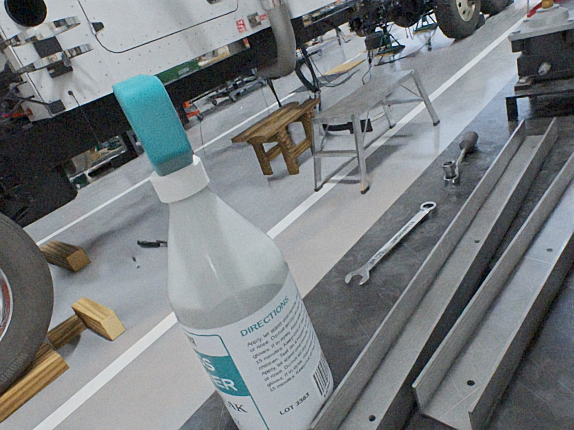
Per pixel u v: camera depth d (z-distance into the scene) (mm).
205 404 406
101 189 5354
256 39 3922
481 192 533
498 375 309
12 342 2092
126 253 3343
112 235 3794
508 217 484
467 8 5875
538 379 320
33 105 2545
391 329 387
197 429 383
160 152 240
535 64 721
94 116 2966
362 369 356
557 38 688
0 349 2067
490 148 670
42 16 2362
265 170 3811
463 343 361
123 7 2575
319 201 3022
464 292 400
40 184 2986
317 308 473
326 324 447
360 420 335
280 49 3207
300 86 6947
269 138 3517
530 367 331
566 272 399
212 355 296
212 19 3027
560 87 678
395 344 390
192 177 269
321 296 489
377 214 2602
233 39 3166
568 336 343
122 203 4539
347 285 488
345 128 4085
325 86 6314
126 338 2330
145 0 2668
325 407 323
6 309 2085
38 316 2161
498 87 3851
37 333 2168
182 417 1717
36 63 2079
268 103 6600
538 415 298
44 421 1965
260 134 3359
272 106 6313
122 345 2285
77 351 2376
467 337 365
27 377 2153
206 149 5372
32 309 2137
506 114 764
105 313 2347
